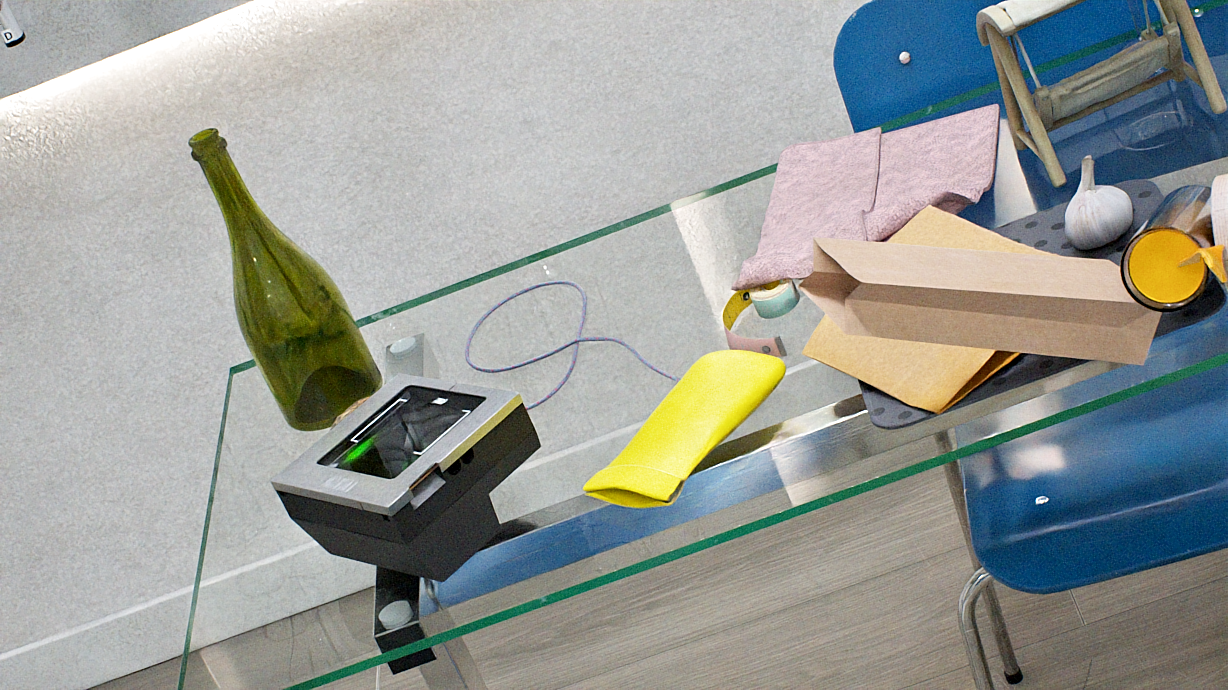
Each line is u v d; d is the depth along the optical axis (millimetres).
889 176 2245
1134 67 2117
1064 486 2263
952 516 3105
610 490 1947
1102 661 2757
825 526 3192
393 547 1927
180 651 3518
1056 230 2048
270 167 3205
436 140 3201
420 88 3167
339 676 1892
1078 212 1976
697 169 3239
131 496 3416
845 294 1802
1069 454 2310
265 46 3130
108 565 3465
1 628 3502
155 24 3015
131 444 3379
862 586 3049
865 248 1781
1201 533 2151
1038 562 2183
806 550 3162
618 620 3186
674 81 3182
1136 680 2708
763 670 2978
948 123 2293
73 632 3496
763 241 2213
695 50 3164
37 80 3040
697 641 3080
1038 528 2213
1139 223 2006
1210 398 2308
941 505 3135
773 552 3186
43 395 3338
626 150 3222
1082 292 1795
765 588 3124
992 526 2236
